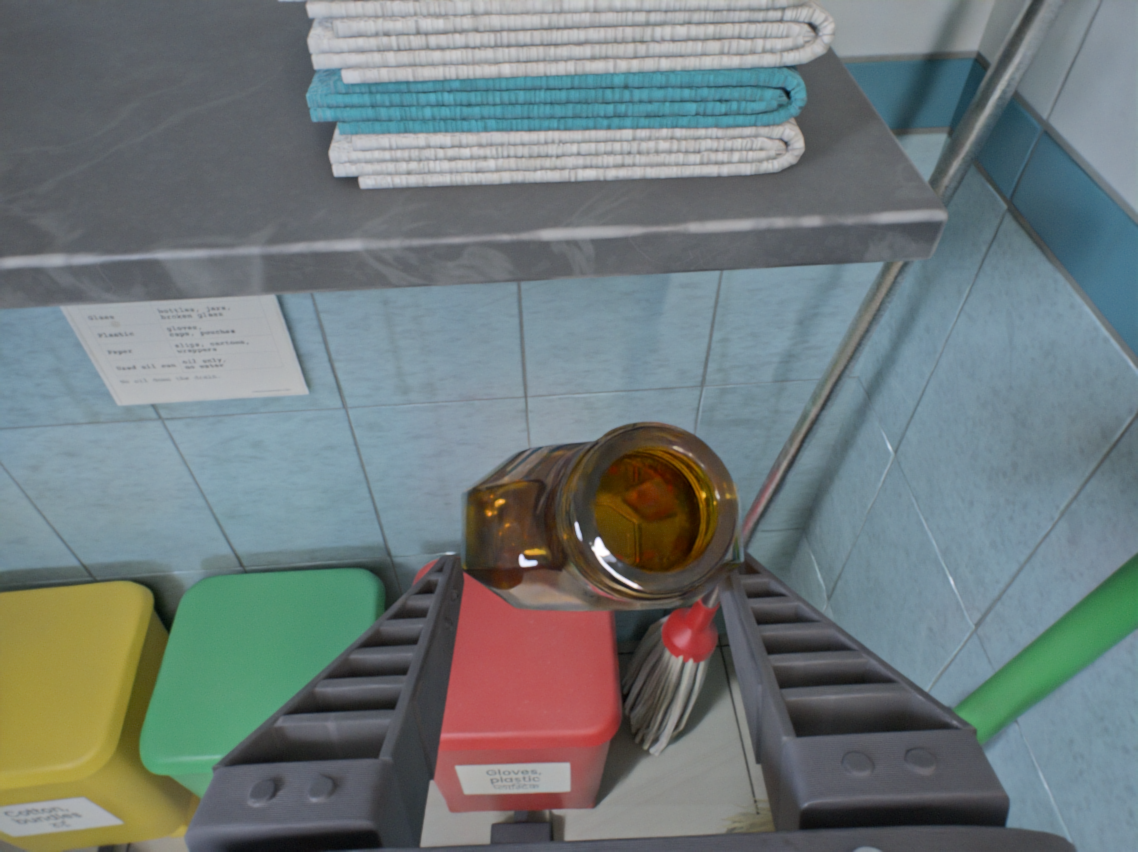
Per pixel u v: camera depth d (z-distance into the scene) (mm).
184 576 1129
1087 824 585
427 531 1095
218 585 1048
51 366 832
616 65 311
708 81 316
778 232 329
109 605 1029
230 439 933
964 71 675
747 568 190
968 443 711
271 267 322
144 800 1030
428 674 162
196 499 1007
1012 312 636
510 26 297
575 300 822
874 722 145
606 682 955
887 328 855
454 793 1074
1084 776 585
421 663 162
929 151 727
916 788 122
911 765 126
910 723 144
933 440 772
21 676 965
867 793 122
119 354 811
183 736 915
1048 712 622
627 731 1270
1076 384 568
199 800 1197
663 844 114
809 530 1135
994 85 547
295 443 946
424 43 300
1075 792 596
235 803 131
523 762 983
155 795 1048
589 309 832
